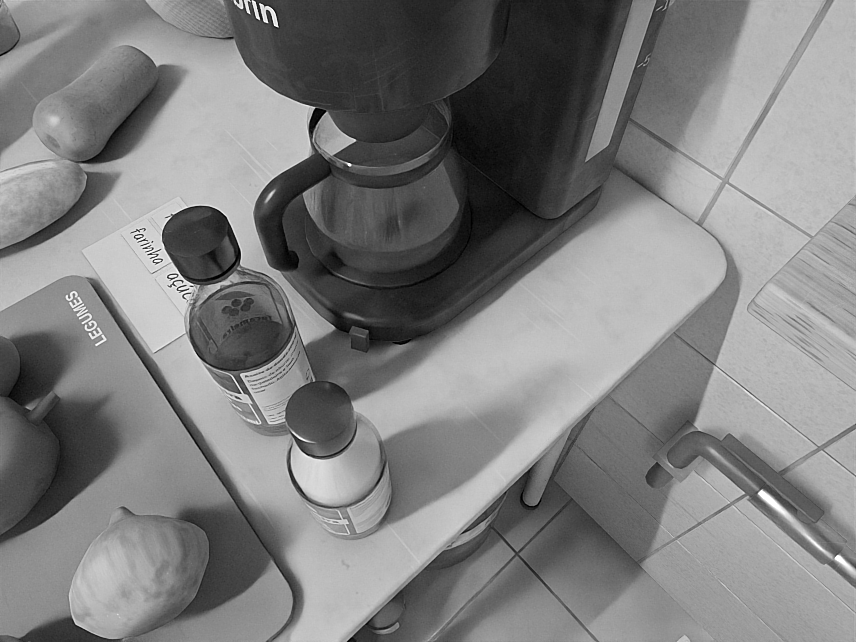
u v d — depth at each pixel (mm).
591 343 467
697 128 485
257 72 310
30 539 390
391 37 269
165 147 578
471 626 1051
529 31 374
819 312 200
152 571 319
